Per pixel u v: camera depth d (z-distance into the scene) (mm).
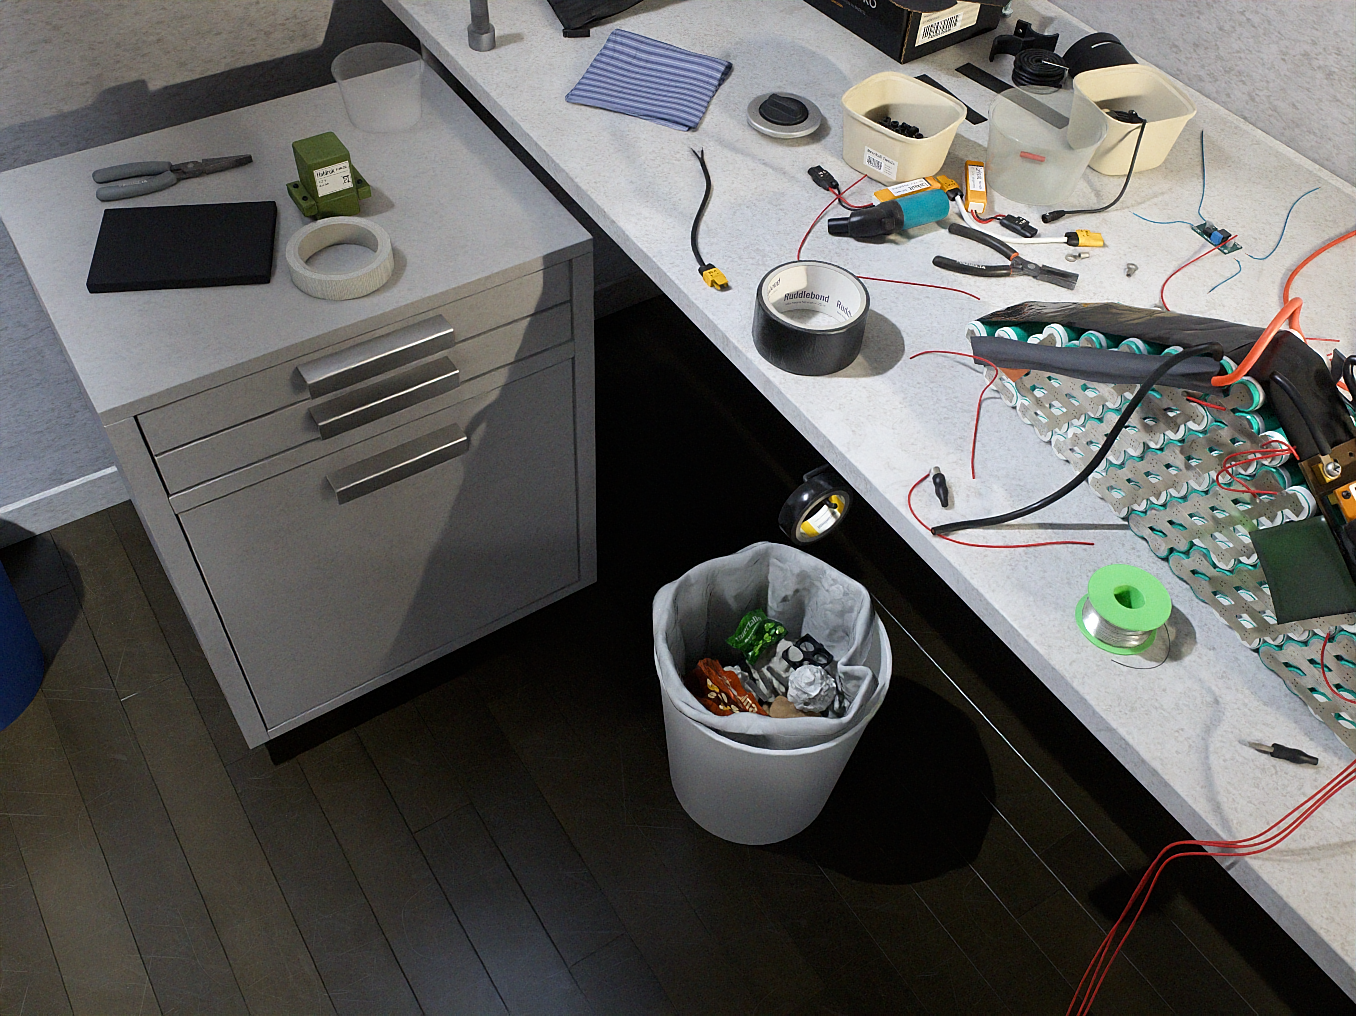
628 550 1841
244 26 1485
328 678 1492
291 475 1228
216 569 1258
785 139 1266
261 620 1350
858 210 1150
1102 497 951
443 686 1671
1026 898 1510
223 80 1515
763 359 1043
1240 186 1246
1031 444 991
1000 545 919
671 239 1147
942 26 1372
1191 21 1343
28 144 1435
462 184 1289
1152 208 1214
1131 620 839
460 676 1682
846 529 1888
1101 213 1205
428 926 1453
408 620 1504
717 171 1223
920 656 1739
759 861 1526
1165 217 1205
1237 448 810
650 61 1339
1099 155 1233
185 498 1169
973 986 1437
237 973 1408
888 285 1117
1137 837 1571
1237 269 1155
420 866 1502
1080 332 937
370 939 1440
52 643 1688
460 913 1465
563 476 1486
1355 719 800
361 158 1312
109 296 1147
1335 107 1245
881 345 1062
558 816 1553
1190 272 1149
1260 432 793
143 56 1442
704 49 1378
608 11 1399
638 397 2059
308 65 1564
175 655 1684
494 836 1531
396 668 1560
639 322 2185
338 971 1415
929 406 1015
